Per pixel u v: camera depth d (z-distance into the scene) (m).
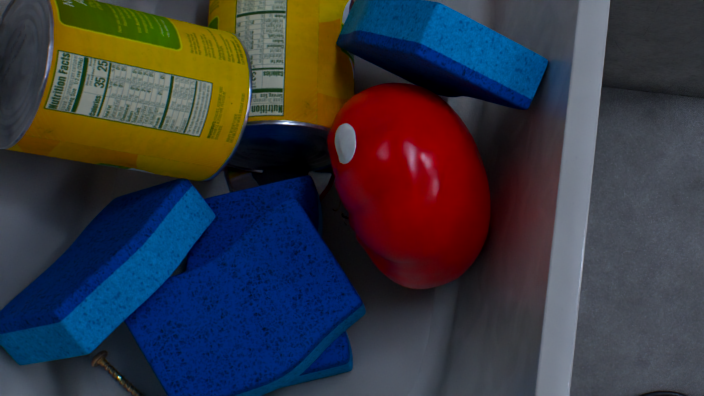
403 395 0.721
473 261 0.694
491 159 0.733
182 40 0.672
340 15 0.737
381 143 0.646
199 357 0.672
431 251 0.656
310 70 0.711
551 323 0.597
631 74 1.514
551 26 0.686
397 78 0.785
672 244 1.492
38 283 0.682
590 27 0.648
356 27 0.691
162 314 0.679
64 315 0.635
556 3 0.687
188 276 0.687
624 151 1.529
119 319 0.652
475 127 0.771
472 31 0.655
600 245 1.489
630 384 1.437
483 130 0.761
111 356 0.724
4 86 0.654
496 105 0.748
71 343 0.641
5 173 0.689
